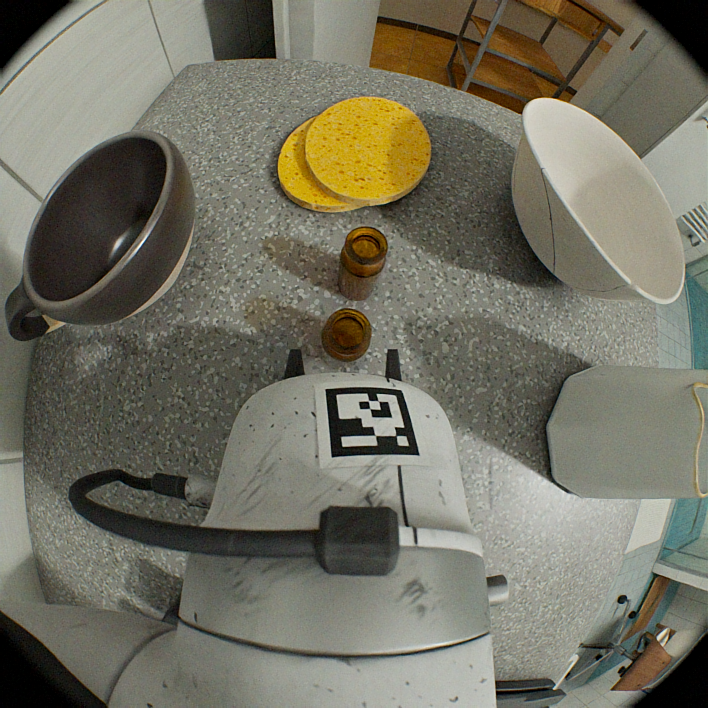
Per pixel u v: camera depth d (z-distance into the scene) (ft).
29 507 0.451
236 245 0.602
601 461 0.433
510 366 0.613
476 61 3.073
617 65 1.546
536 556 0.555
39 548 0.432
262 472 0.237
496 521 0.562
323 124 0.605
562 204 0.373
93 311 0.343
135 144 0.389
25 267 0.314
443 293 0.623
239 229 0.608
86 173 0.387
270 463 0.242
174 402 0.547
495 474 0.577
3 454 0.401
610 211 0.589
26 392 0.509
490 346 0.615
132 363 0.549
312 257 0.611
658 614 3.054
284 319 0.588
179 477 0.294
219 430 0.548
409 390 0.313
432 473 0.246
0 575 0.241
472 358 0.608
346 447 0.245
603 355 0.642
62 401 0.516
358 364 0.587
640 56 1.120
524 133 0.395
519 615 0.526
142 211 0.540
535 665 0.493
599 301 0.665
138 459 0.522
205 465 0.535
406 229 0.638
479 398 0.597
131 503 0.504
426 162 0.608
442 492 0.237
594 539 0.569
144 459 0.523
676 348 3.980
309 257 0.610
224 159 0.633
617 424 0.407
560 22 2.839
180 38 0.572
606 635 2.973
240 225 0.610
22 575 0.339
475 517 0.561
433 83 0.740
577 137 0.509
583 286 0.493
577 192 0.625
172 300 0.575
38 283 0.338
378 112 0.624
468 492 0.568
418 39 4.626
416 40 4.607
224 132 0.647
